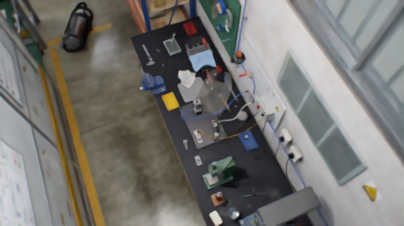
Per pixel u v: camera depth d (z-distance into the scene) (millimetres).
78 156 3503
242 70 2634
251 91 2532
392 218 1503
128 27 4299
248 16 2203
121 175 3421
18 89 2456
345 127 1600
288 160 2291
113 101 3807
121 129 3652
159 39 3153
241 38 2416
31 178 2101
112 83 3915
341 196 1874
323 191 2066
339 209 1951
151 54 3073
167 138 3615
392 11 1150
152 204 3295
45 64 4017
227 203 2475
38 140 2513
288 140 2213
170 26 3227
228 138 2711
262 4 1958
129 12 4413
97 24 4311
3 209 1585
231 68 2922
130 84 3914
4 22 2776
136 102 3807
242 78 2700
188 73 2960
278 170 2597
